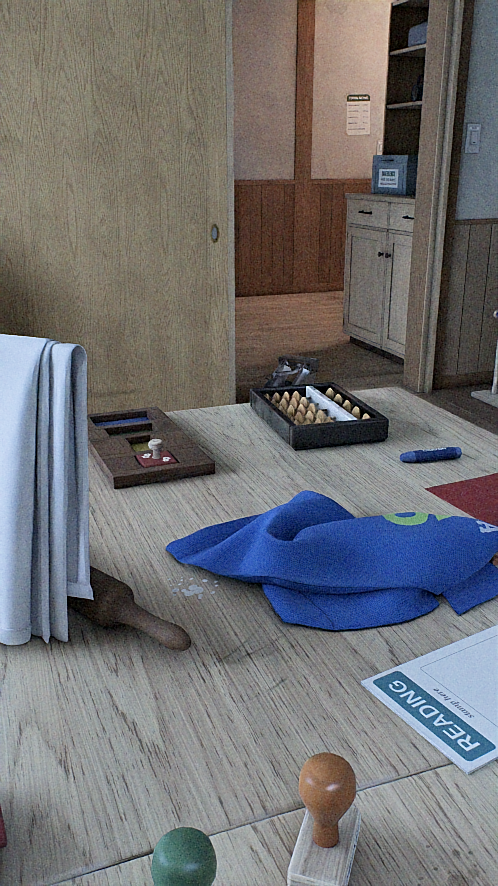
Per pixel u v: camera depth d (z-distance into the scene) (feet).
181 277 11.001
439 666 1.940
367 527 2.439
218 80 10.365
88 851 1.439
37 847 1.448
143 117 10.179
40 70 9.605
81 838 1.466
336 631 2.098
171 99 10.232
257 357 15.414
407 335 13.193
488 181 12.387
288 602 2.172
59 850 1.441
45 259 10.292
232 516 2.773
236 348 16.153
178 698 1.839
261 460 3.290
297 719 1.770
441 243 12.249
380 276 14.874
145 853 1.441
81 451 1.936
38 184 9.985
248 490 2.991
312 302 21.360
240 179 21.211
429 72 11.800
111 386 11.132
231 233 11.054
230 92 10.461
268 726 1.748
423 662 1.955
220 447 3.439
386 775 1.613
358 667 1.950
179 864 1.160
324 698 1.839
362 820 1.504
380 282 14.899
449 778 1.605
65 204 10.170
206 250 11.007
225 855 1.429
